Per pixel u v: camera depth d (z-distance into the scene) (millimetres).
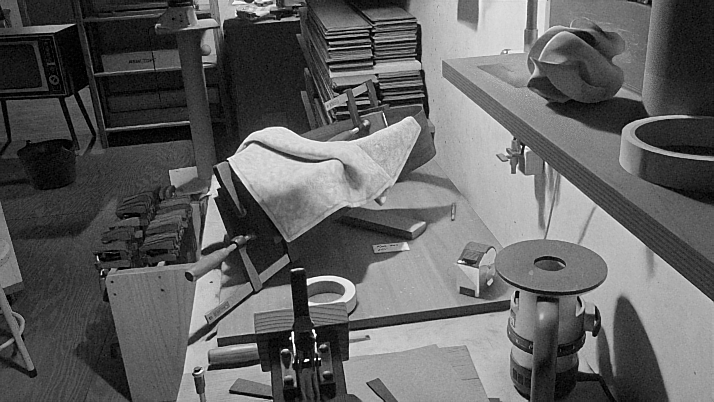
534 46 576
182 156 4554
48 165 4033
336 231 1454
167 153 4631
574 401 951
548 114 549
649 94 489
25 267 3186
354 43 1878
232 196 1214
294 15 3905
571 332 905
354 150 1311
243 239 1216
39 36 4497
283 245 1322
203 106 3923
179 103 4864
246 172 1215
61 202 3914
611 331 977
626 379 947
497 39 1322
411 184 1676
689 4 444
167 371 2198
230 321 1153
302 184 1208
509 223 1367
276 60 3860
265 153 1269
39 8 9407
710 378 753
